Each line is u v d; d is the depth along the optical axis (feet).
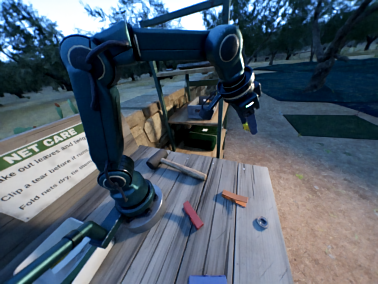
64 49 0.442
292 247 2.893
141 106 2.747
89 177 1.590
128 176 0.866
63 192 1.345
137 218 1.104
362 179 4.120
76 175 1.440
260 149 6.013
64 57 0.453
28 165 1.084
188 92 4.454
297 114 8.804
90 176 1.600
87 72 0.477
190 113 3.041
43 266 0.559
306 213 3.458
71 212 1.385
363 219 3.193
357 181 4.082
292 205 3.680
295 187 4.149
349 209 3.422
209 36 0.540
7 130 13.260
